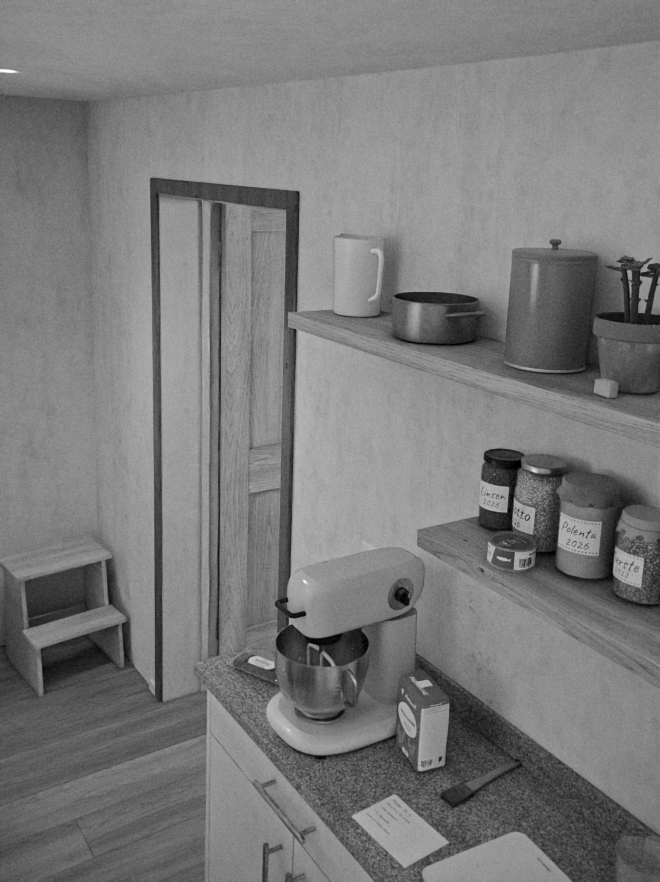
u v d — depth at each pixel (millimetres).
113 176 3578
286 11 1289
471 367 1583
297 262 2468
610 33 1407
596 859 1645
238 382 3491
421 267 2028
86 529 4144
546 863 1604
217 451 3554
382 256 1992
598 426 1357
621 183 1558
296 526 2614
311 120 2349
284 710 1970
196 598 3640
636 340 1389
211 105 2815
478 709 1981
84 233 3867
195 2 1247
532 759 1855
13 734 3440
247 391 3520
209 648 3722
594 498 1527
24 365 3843
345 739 1887
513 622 1885
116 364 3759
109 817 3032
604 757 1715
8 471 3899
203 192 2890
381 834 1676
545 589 1527
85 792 3144
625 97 1537
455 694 2043
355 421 2307
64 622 3793
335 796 1769
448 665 2081
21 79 2768
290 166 2457
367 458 2277
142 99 3261
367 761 1873
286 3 1224
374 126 2126
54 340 3890
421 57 1773
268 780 1993
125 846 2911
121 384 3731
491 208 1825
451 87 1893
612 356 1424
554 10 1216
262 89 2544
